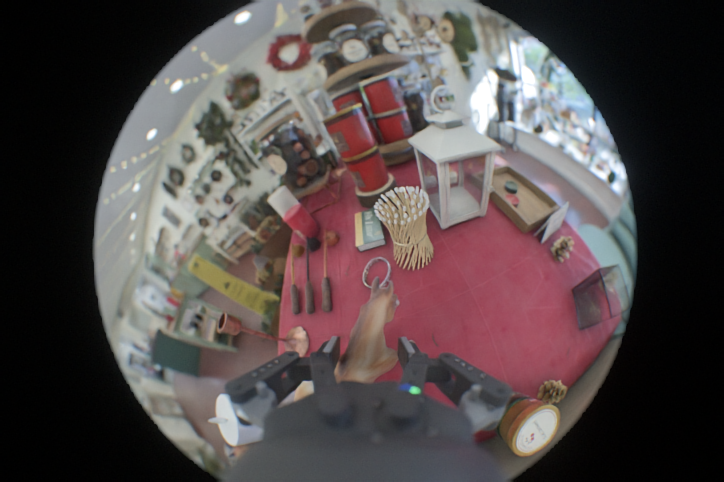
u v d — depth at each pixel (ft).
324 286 0.990
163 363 2.170
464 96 4.126
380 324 0.355
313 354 0.297
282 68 2.631
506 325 0.515
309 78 3.344
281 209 1.373
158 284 7.356
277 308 2.282
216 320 4.300
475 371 0.188
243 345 4.013
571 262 0.426
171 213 5.117
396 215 0.610
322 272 1.173
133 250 3.592
